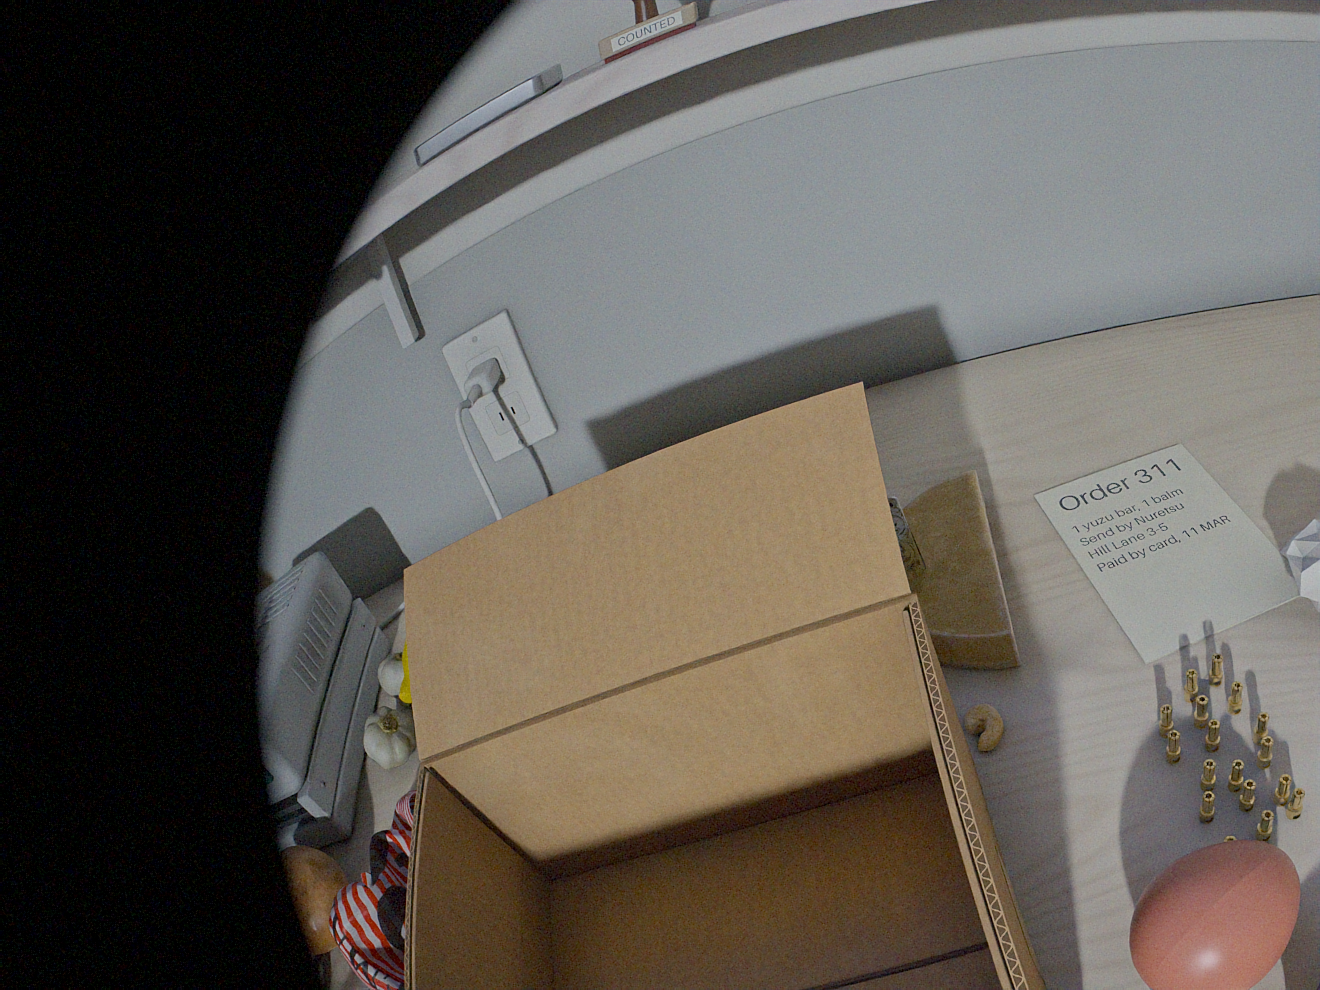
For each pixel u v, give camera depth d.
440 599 0.259
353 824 0.339
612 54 0.256
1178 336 0.638
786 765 0.345
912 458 0.544
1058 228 0.572
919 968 0.327
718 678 0.291
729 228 0.465
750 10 0.260
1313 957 0.336
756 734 0.322
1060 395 0.586
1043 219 0.562
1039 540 0.492
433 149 0.223
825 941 0.332
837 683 0.320
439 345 0.394
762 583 0.292
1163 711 0.392
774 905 0.341
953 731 0.286
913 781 0.385
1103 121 0.515
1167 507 0.507
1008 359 0.620
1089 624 0.452
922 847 0.364
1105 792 0.388
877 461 0.308
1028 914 0.349
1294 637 0.446
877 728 0.350
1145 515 0.503
